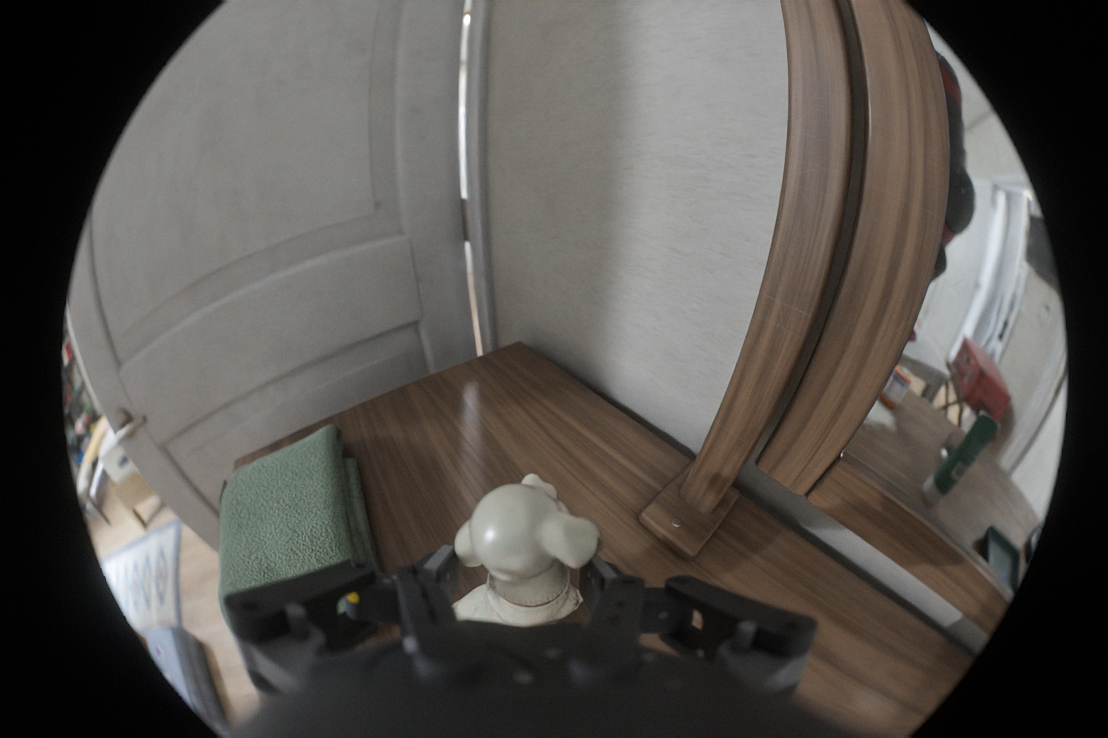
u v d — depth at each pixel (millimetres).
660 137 209
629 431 327
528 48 251
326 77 215
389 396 361
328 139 285
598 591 94
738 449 179
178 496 224
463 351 669
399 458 280
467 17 1178
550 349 471
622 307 326
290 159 257
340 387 491
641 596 66
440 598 57
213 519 302
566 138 285
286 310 361
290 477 190
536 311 463
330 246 384
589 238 324
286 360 390
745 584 178
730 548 207
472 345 680
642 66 179
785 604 154
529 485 119
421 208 459
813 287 112
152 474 165
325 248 379
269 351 359
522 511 101
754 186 171
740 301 220
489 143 395
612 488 265
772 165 153
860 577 163
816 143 80
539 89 276
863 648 89
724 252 215
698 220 220
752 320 148
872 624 103
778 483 237
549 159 319
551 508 108
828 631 120
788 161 96
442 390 376
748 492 269
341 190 347
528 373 413
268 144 215
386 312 503
